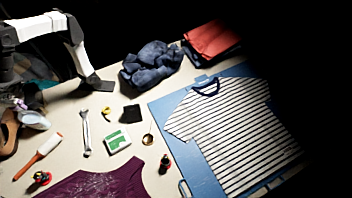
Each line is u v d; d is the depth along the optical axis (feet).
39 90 3.304
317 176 5.623
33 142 3.218
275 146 3.146
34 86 3.182
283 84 7.196
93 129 3.331
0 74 2.140
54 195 2.788
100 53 7.915
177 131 3.265
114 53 7.917
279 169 2.967
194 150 3.126
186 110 3.461
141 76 3.452
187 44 4.137
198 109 3.471
